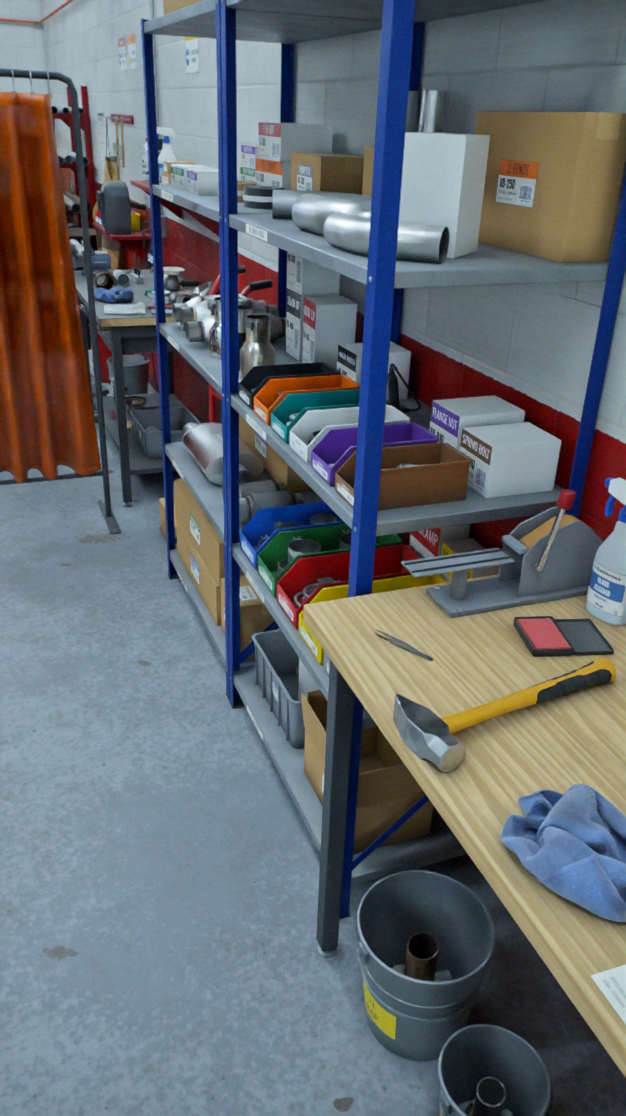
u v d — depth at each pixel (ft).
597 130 4.959
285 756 8.022
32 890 7.065
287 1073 5.798
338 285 8.824
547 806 3.726
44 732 8.843
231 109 6.898
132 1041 5.960
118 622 10.791
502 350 6.624
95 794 8.067
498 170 5.719
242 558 8.265
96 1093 5.647
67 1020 6.082
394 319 8.153
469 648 4.970
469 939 6.134
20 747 8.626
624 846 3.629
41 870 7.251
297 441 6.427
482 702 4.509
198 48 13.057
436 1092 5.723
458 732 4.280
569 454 6.026
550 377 6.115
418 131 6.655
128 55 17.686
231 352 7.733
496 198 5.774
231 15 6.627
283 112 9.920
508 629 5.174
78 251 15.138
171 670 9.897
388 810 6.912
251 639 9.344
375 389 5.013
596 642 5.057
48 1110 5.548
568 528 5.353
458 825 3.768
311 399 7.000
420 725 4.075
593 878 3.310
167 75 15.004
